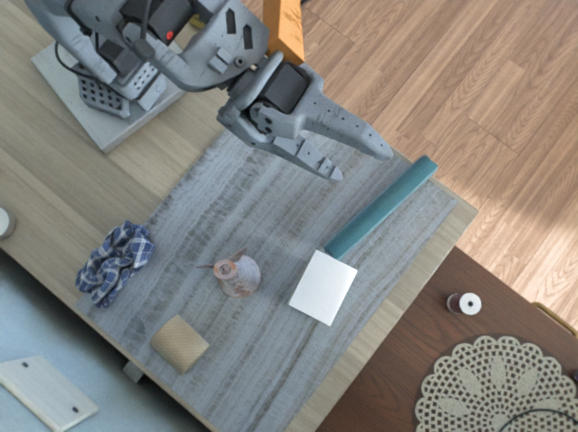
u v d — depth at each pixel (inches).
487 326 25.80
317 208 22.64
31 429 14.10
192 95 23.68
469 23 56.78
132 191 22.94
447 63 55.99
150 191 22.93
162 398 23.76
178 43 24.14
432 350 25.63
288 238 22.43
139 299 22.05
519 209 53.11
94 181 23.04
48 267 22.40
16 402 14.75
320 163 14.14
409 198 22.67
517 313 25.89
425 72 55.83
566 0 57.13
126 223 22.38
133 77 18.78
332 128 11.77
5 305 20.26
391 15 57.05
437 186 22.74
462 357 25.55
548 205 53.14
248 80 12.23
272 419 21.14
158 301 22.03
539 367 25.42
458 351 25.60
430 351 25.62
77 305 22.04
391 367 25.51
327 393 21.35
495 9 57.03
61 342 21.05
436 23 56.82
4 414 13.81
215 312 21.92
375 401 25.24
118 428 17.92
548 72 55.67
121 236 21.81
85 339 23.36
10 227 22.30
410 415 25.11
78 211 22.81
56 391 16.54
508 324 25.80
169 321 20.34
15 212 22.84
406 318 25.92
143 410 20.92
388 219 22.52
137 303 22.02
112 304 22.03
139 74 18.97
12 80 23.93
